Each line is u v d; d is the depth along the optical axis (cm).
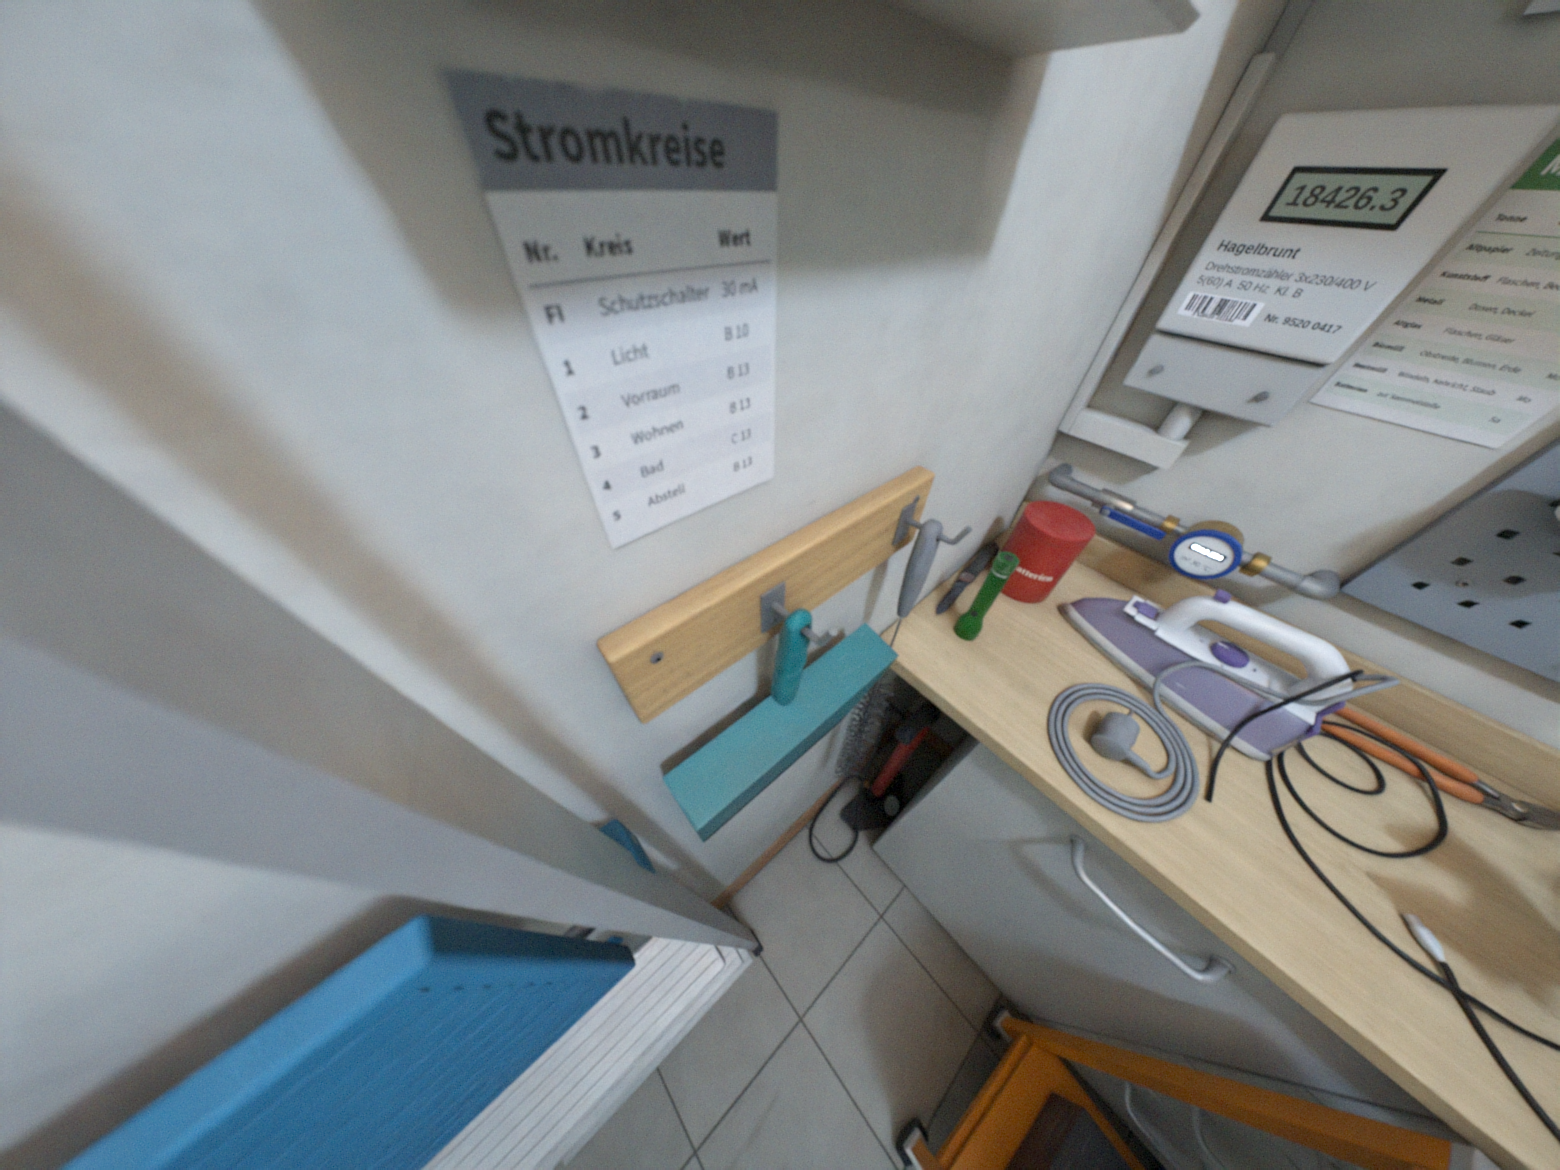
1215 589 57.7
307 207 8.4
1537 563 36.2
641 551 20.6
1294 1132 35.1
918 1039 86.7
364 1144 15.8
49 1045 14.2
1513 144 27.4
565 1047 38.1
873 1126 77.9
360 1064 12.5
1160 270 46.7
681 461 18.9
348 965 12.0
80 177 6.6
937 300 24.8
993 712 50.0
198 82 6.8
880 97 15.2
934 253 22.2
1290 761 45.6
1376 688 36.5
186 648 5.0
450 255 10.3
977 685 52.7
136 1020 16.0
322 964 21.7
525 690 20.6
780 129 13.7
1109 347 52.1
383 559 13.2
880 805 116.1
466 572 15.3
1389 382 38.9
